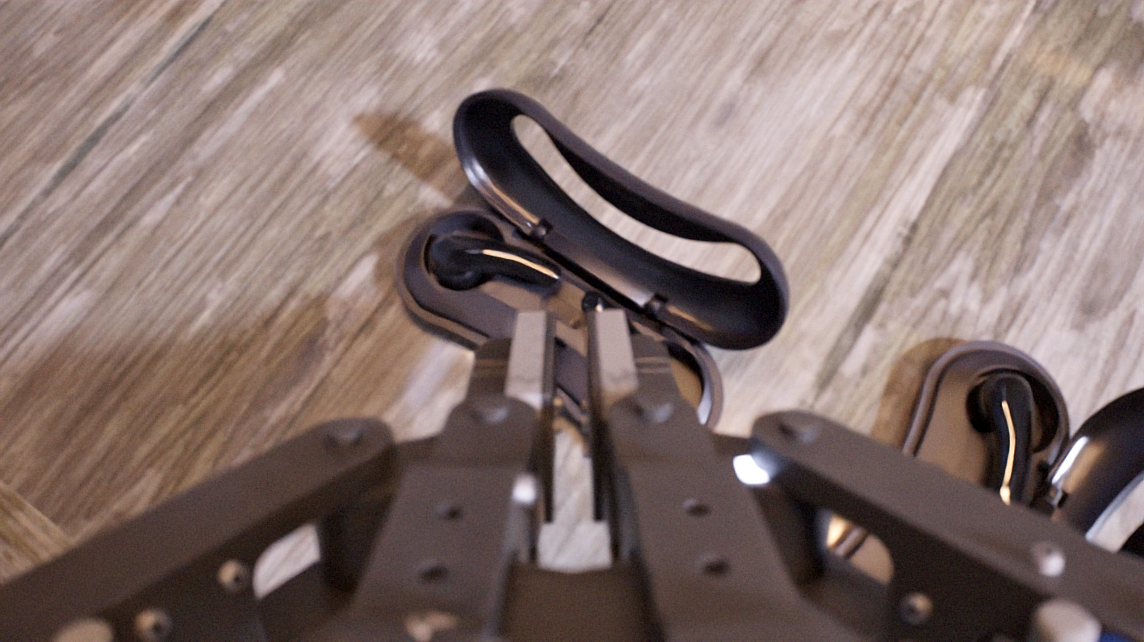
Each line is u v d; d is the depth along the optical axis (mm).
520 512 90
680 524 78
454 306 190
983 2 222
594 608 76
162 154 218
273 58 226
